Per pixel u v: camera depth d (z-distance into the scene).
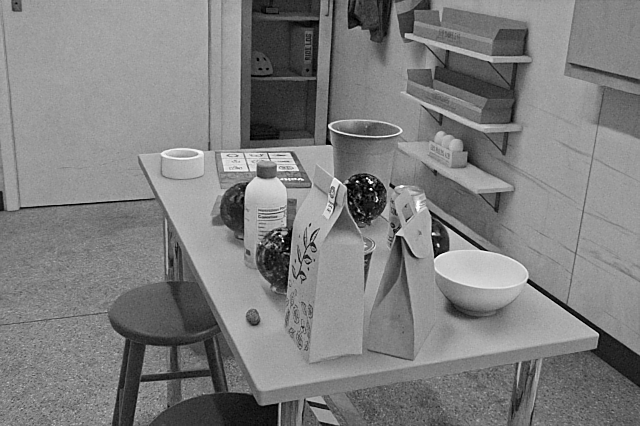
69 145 3.635
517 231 2.961
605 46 2.226
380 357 1.053
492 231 3.127
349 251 0.993
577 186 2.608
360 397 2.271
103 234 3.399
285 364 1.024
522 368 1.198
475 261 1.264
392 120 3.927
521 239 2.940
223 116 3.854
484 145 3.133
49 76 3.500
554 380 2.414
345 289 1.011
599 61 2.254
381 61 3.997
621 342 2.464
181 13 3.614
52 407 2.150
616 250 2.453
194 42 3.681
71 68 3.522
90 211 3.670
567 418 2.219
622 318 2.451
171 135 3.794
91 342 2.500
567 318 1.194
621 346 2.460
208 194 1.686
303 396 0.989
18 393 2.207
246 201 1.282
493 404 2.270
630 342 2.425
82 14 3.461
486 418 2.200
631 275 2.398
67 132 3.612
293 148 2.096
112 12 3.503
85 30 3.488
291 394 0.981
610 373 2.471
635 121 2.331
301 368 1.016
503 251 3.062
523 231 2.923
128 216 3.630
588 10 2.281
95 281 2.938
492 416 2.211
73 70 3.528
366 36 4.151
